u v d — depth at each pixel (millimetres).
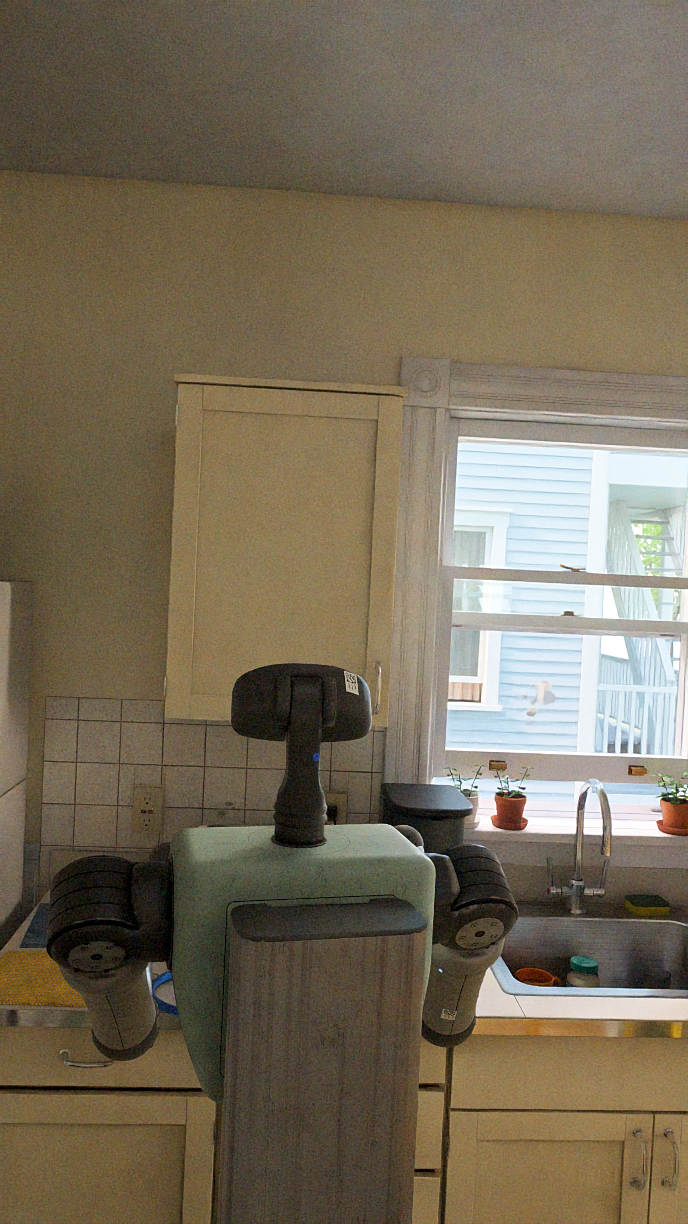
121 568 2284
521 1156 1770
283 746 2316
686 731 2443
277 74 1763
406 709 2319
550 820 2473
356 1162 915
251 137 2017
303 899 1011
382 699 2007
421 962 933
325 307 2294
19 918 2224
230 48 1684
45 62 1759
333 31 1618
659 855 2370
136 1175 1727
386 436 1990
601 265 2331
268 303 2285
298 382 1967
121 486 2278
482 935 1146
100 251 2257
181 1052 1717
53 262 2252
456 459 2411
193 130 1997
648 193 2202
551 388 2315
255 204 2276
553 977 2141
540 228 2319
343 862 1033
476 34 1607
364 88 1798
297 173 2182
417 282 2305
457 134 1961
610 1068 1767
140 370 2272
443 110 1866
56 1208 1720
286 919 932
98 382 2267
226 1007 993
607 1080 1767
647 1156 1776
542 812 2509
